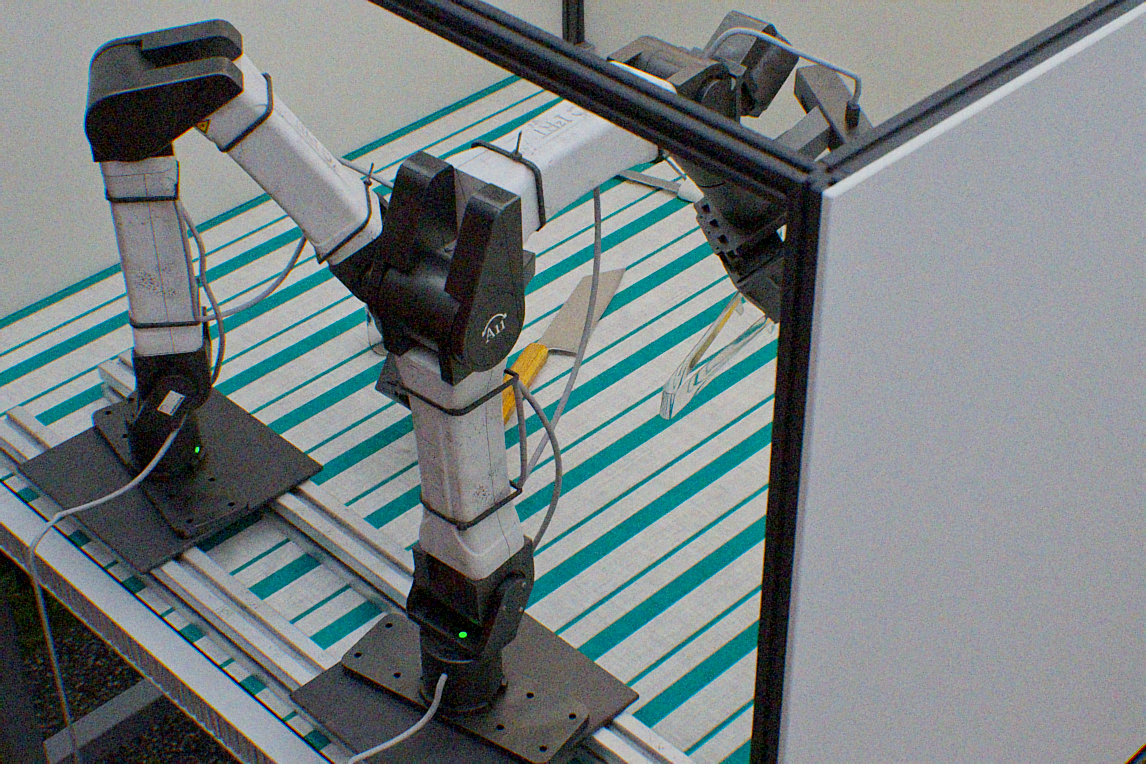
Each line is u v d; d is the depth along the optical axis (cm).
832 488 100.7
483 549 145.7
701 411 193.2
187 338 168.0
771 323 164.3
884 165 90.5
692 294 208.8
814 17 219.3
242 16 211.1
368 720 155.4
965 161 95.7
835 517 102.4
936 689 122.5
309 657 161.8
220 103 153.6
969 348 104.9
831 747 114.9
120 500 176.3
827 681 110.5
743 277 156.1
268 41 215.2
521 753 151.3
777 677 108.0
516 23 101.5
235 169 220.0
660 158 142.0
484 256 128.5
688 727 160.8
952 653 121.7
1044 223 104.7
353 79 226.8
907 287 97.1
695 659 166.8
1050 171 102.6
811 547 102.0
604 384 196.7
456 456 139.6
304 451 188.8
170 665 167.1
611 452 188.4
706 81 142.9
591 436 190.3
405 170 132.0
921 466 107.0
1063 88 99.6
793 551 102.1
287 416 193.0
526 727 153.4
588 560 176.5
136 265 163.9
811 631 106.3
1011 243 103.0
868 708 116.3
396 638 161.1
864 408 99.4
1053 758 144.2
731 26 150.1
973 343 105.0
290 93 220.8
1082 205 107.1
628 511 181.7
